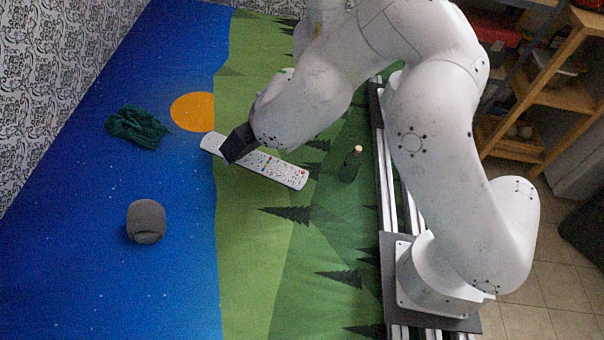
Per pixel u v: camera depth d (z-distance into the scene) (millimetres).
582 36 1372
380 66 425
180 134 840
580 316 1551
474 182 337
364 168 867
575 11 1398
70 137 786
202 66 1003
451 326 625
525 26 1826
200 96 928
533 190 460
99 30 887
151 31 1065
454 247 388
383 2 370
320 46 447
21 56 636
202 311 611
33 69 673
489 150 1882
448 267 564
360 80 454
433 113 321
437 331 622
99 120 828
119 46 1000
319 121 461
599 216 1608
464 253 385
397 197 829
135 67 957
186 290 628
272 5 1205
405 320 619
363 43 402
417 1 361
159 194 735
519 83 1682
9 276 593
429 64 362
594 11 1434
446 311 625
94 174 739
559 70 1602
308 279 676
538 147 1886
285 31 1177
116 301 598
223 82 975
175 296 619
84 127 808
